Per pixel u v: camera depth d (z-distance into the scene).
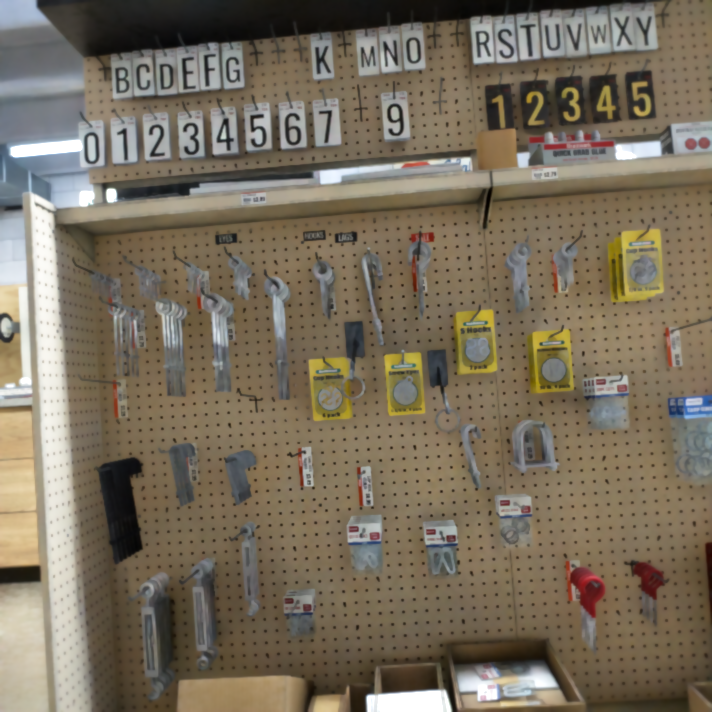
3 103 5.576
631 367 1.531
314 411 1.436
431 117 1.583
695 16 1.560
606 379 1.396
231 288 1.645
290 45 1.609
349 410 1.432
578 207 1.554
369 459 1.553
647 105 1.525
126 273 1.605
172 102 1.618
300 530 1.554
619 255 1.431
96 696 1.462
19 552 3.366
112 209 1.438
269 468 1.564
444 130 1.579
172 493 1.574
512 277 1.551
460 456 1.542
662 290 1.385
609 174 1.385
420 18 1.590
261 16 1.533
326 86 1.600
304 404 1.567
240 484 1.476
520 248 1.425
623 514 1.516
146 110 1.621
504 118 1.545
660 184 1.524
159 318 1.595
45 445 1.324
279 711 1.186
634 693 1.497
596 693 1.501
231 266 1.457
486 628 1.521
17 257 6.521
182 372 1.553
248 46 1.615
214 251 1.595
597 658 1.505
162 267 1.600
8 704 1.998
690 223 1.539
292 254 1.585
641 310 1.536
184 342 1.589
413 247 1.444
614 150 1.405
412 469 1.547
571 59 1.571
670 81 1.556
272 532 1.557
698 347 1.525
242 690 1.204
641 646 1.501
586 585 1.433
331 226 1.583
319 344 1.572
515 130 1.570
